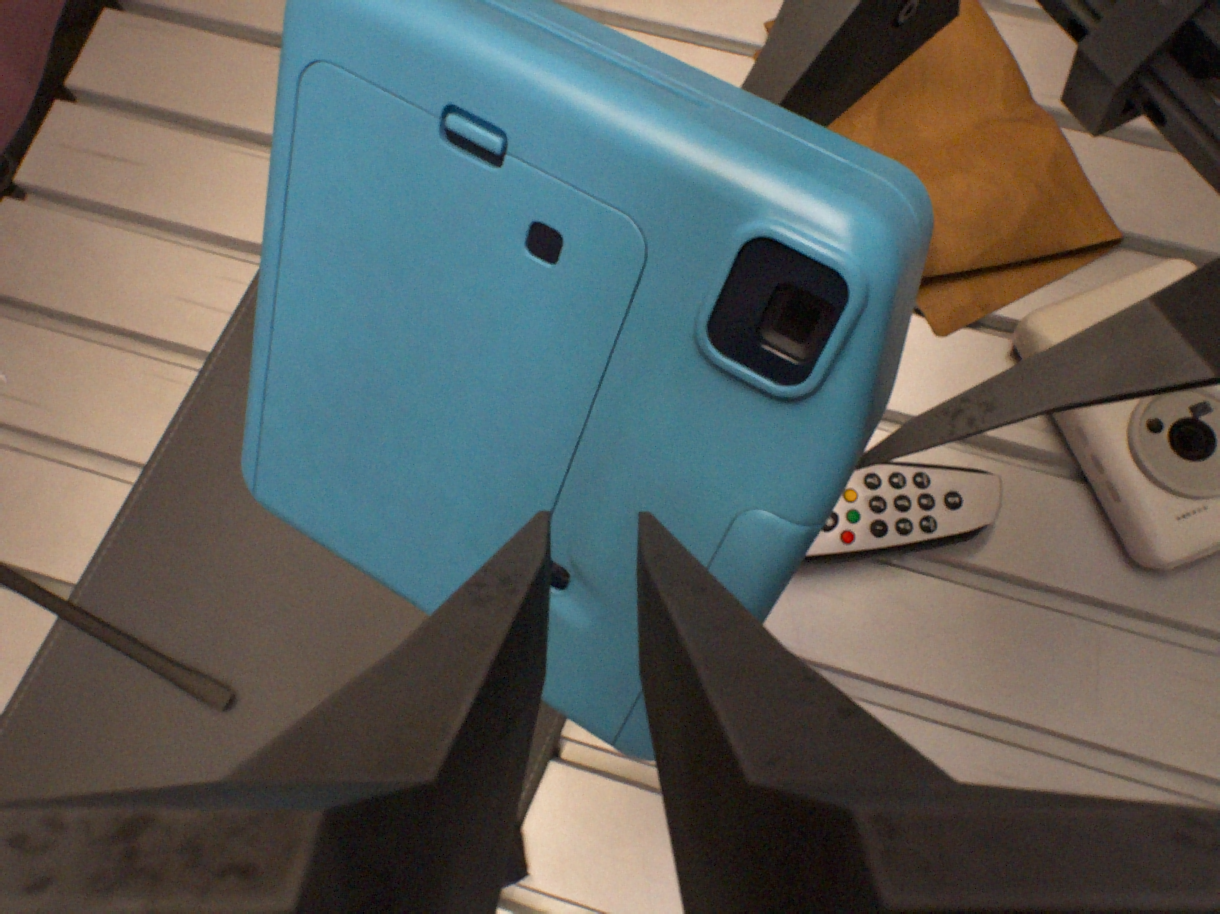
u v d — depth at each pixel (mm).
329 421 191
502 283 157
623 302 148
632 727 187
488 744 88
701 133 135
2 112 463
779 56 173
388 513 195
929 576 399
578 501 171
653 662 108
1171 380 148
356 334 177
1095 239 427
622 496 162
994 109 455
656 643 105
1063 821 50
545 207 147
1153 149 453
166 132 472
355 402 185
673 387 150
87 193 464
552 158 143
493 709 89
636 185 138
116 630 396
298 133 162
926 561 413
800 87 175
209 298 446
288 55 156
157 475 420
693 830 92
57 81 1220
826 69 177
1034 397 158
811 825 58
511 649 95
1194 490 365
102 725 390
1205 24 146
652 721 111
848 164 144
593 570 173
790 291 136
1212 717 380
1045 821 50
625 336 151
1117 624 403
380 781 70
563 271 151
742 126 142
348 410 187
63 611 399
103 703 393
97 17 1246
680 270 141
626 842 374
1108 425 380
